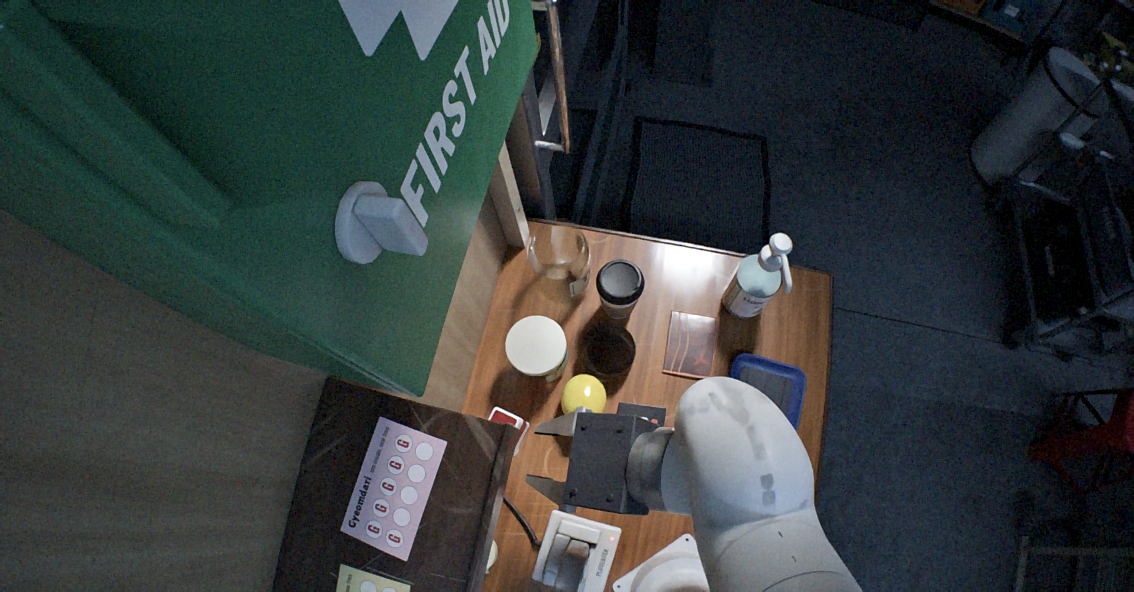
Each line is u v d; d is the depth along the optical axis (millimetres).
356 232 161
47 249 130
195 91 88
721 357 722
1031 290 1362
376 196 156
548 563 589
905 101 1976
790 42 2141
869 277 1678
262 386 284
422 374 256
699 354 720
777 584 206
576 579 476
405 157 195
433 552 307
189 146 90
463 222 277
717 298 755
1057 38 1759
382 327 204
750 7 2251
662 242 798
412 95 188
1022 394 1445
